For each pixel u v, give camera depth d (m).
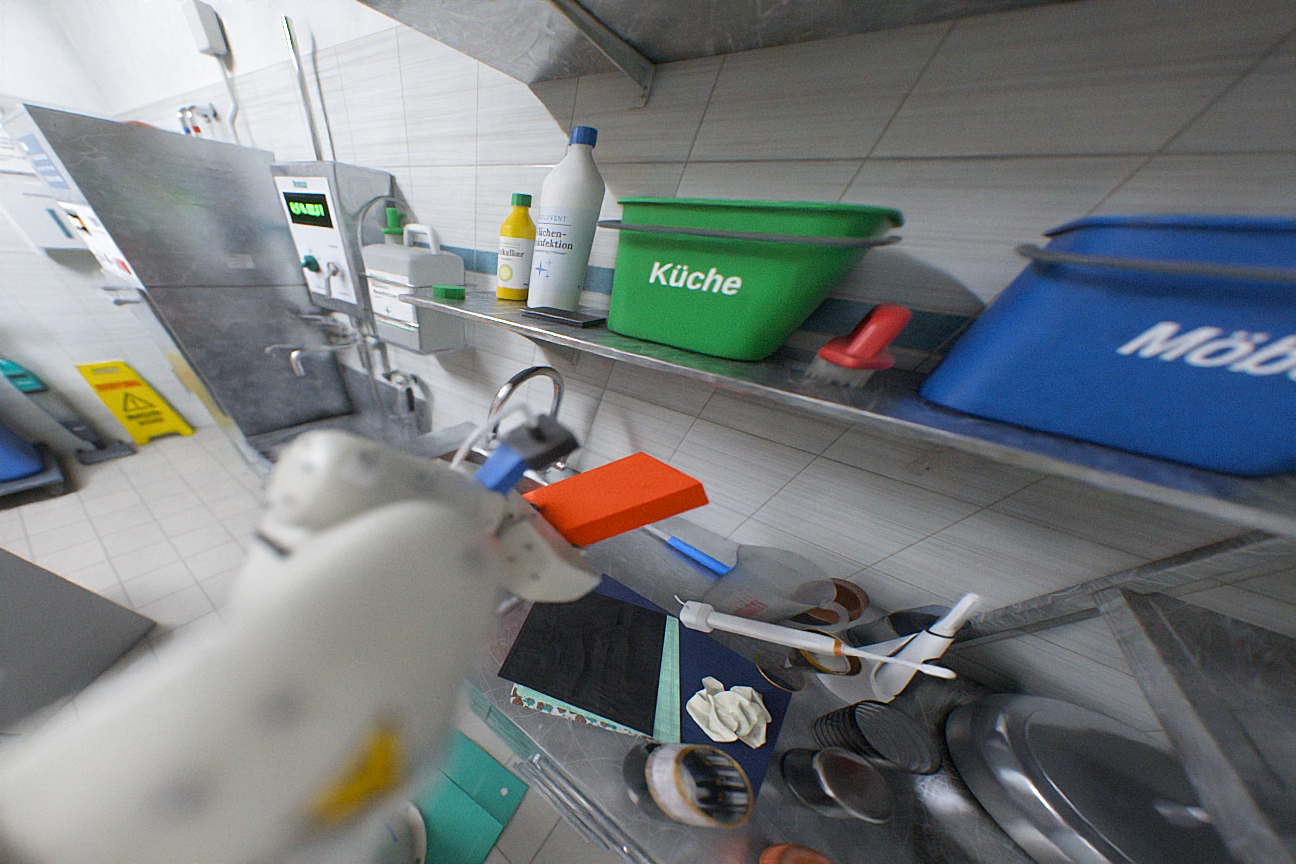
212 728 0.066
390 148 0.727
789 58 0.367
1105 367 0.247
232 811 0.063
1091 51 0.279
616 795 0.386
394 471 0.192
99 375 1.925
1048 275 0.249
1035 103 0.303
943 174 0.350
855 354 0.329
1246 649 0.355
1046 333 0.254
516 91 0.533
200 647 0.074
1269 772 0.263
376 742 0.082
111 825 0.057
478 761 1.025
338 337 1.232
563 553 0.282
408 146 0.698
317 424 1.516
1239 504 0.212
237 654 0.075
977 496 0.469
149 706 0.066
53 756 0.060
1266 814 0.240
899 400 0.329
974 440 0.264
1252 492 0.228
